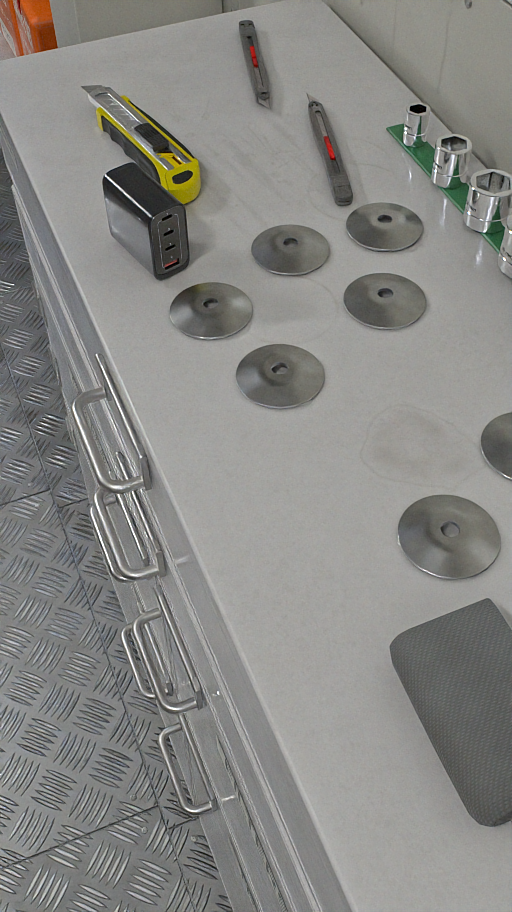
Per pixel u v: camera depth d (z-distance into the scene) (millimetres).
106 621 1591
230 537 574
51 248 837
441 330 684
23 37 1911
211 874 1334
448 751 465
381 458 611
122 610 1524
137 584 1080
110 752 1448
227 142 840
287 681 515
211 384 655
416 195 786
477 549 558
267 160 821
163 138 806
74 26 1291
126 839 1366
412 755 487
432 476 601
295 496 593
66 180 808
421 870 452
